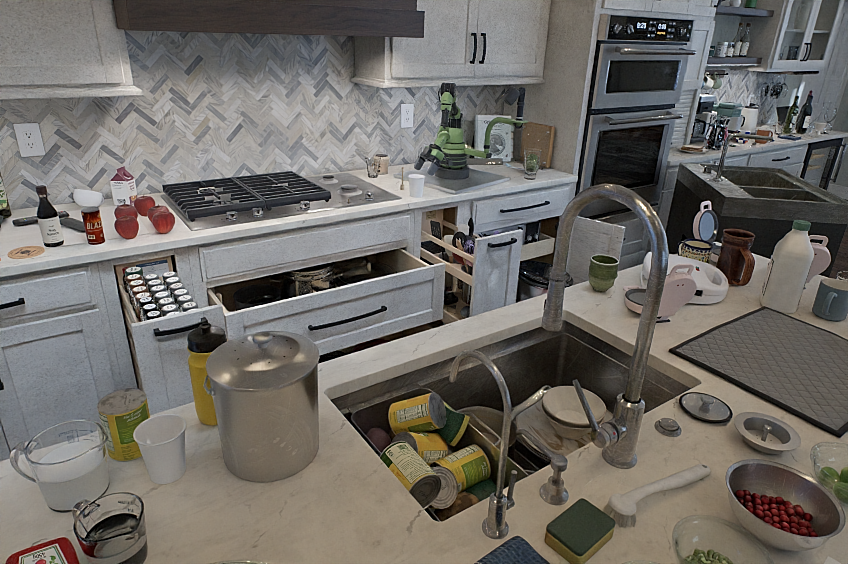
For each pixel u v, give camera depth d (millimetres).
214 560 816
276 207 2352
